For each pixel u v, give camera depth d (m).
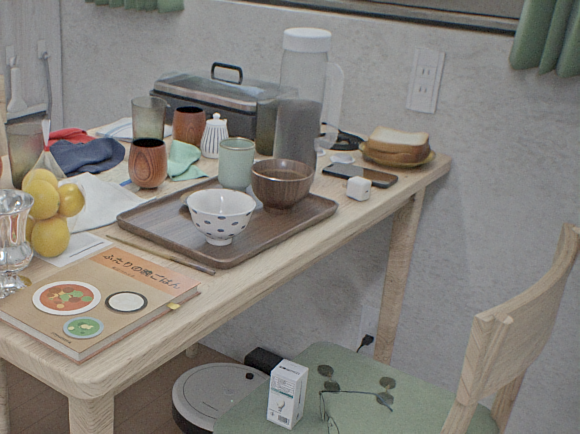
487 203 1.701
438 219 1.789
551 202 1.610
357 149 1.727
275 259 1.226
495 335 0.929
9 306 1.042
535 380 1.757
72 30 2.391
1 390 1.768
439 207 1.778
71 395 0.941
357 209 1.417
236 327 2.330
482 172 1.686
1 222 1.044
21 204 1.104
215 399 2.032
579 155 1.546
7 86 2.318
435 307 1.866
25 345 0.990
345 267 2.001
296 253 1.247
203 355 2.395
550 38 1.445
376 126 1.818
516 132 1.612
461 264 1.787
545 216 1.627
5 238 1.065
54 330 0.989
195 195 1.275
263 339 2.272
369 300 1.985
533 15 1.458
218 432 1.312
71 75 2.459
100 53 2.342
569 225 1.181
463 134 1.687
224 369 2.161
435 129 1.725
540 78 1.548
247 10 1.951
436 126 1.722
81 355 0.957
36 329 0.991
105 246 1.258
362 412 1.342
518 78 1.576
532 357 1.053
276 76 1.956
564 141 1.556
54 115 2.500
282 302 2.179
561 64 1.458
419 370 1.952
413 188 1.556
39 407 2.148
